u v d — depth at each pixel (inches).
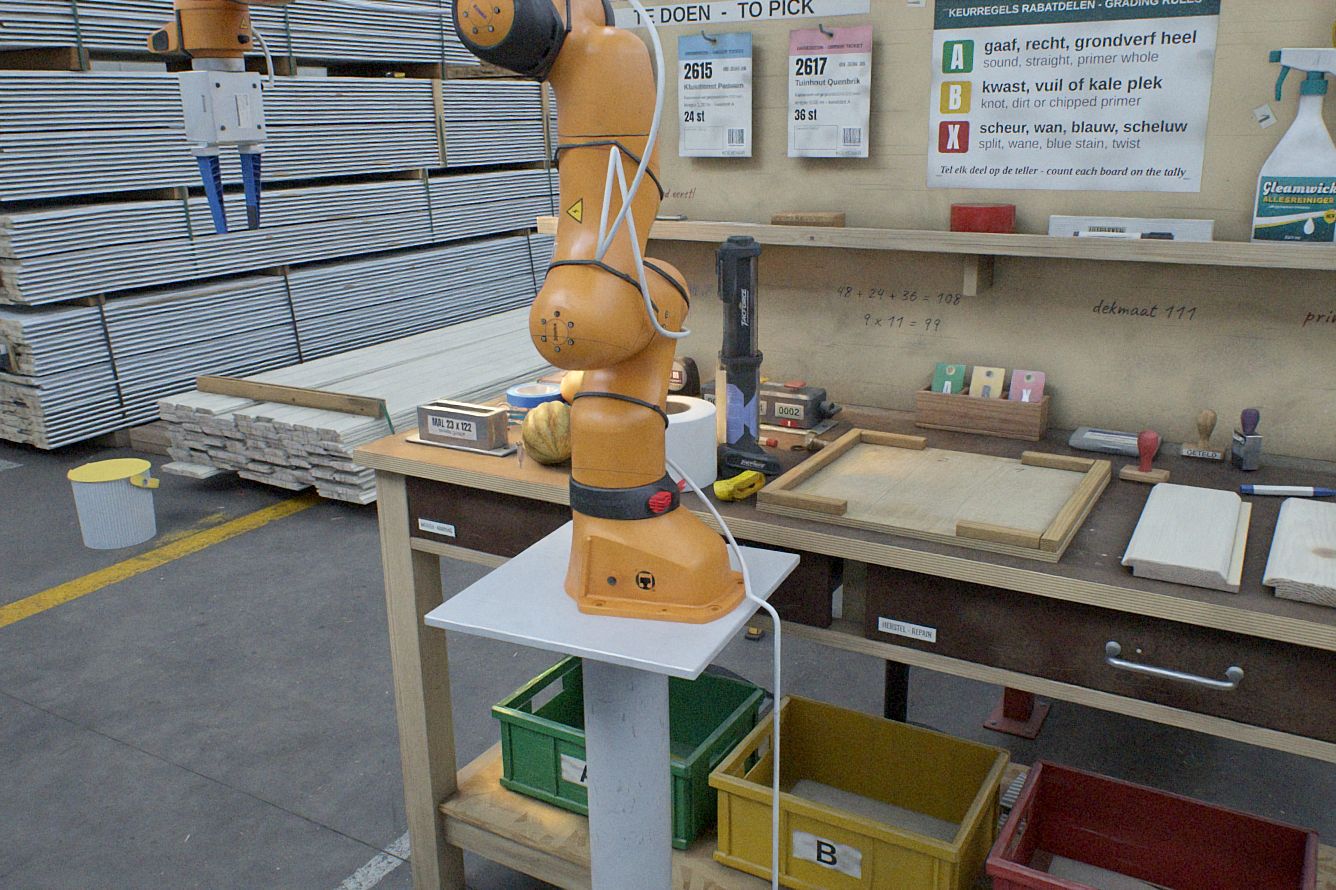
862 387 79.99
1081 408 72.62
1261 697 48.48
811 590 58.59
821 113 75.48
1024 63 69.19
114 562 148.05
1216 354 67.80
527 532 67.66
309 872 86.42
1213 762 98.80
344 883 85.06
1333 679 46.84
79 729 107.39
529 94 292.11
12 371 188.43
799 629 59.56
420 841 80.03
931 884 64.11
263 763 101.18
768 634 124.44
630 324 46.93
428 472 69.08
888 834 64.24
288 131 226.53
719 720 82.66
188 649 123.28
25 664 120.50
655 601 50.42
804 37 74.82
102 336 195.26
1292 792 94.30
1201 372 68.47
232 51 55.02
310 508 167.31
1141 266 68.70
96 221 192.08
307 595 136.74
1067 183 69.65
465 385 181.78
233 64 55.19
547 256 303.32
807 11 75.27
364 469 158.84
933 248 69.74
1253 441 63.85
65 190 187.73
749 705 78.21
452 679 115.70
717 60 78.36
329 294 238.71
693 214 83.42
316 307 236.69
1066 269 70.97
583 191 46.65
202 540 155.28
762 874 69.87
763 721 75.86
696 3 79.14
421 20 255.72
